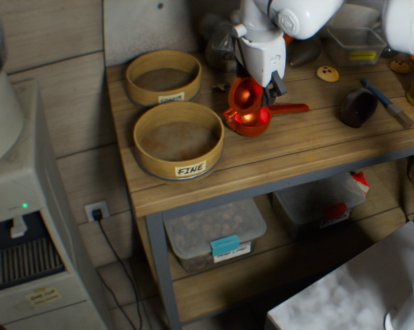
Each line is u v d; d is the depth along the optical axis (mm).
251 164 820
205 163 738
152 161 692
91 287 1039
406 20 467
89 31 808
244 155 830
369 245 1512
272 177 832
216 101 917
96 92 947
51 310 863
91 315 987
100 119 1016
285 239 1427
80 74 876
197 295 1195
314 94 1034
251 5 562
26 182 585
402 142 1005
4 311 751
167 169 702
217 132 824
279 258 1370
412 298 786
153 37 923
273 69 691
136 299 1414
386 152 997
